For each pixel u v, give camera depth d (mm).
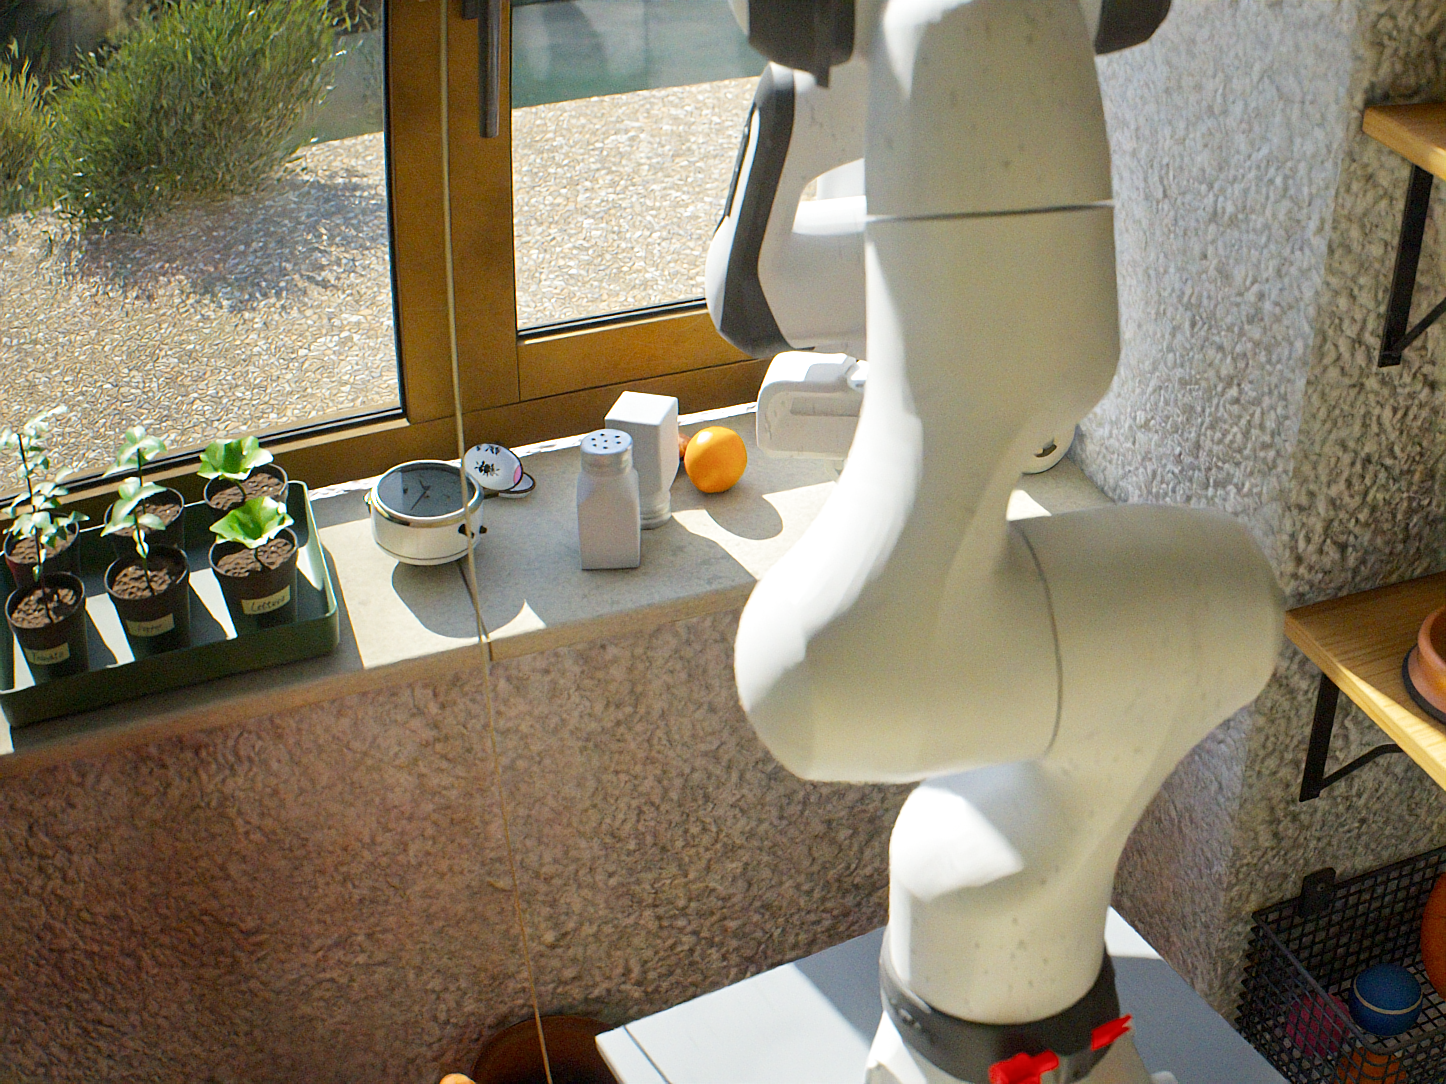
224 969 1275
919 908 896
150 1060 1267
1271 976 1523
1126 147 1401
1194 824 1523
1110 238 811
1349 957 1649
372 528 1292
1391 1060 1428
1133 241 1420
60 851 1139
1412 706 1282
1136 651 830
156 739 1126
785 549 1401
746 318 1175
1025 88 764
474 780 1334
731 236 1149
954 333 778
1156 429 1446
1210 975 1557
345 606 1261
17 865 1118
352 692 1206
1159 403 1435
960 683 796
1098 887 905
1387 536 1388
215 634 1201
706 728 1435
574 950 1472
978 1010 915
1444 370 1330
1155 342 1424
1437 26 1164
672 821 1462
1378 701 1283
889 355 795
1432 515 1403
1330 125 1181
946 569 785
